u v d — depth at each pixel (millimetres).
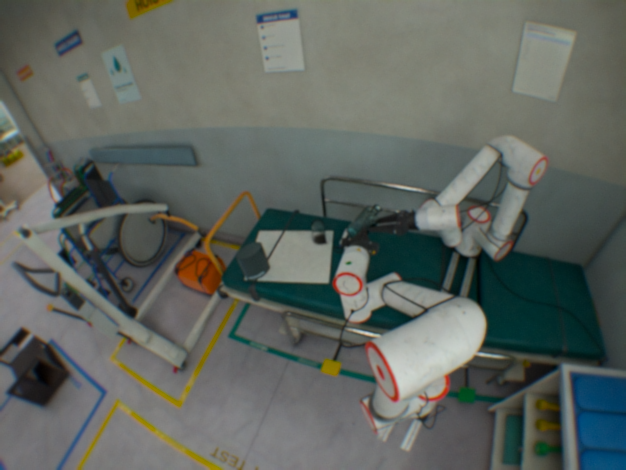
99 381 1519
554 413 840
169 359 1485
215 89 1409
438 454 1136
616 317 948
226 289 1440
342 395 1464
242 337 1783
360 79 1149
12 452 1067
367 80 1142
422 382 381
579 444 528
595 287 1175
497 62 866
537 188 1159
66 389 1447
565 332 933
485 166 920
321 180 1512
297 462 1197
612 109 748
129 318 1424
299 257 1429
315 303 1238
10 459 1033
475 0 734
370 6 895
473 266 1238
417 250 1387
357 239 921
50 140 2446
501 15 733
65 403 1369
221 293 1430
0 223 3406
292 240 1517
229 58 1248
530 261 1240
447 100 1072
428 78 1036
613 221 1051
